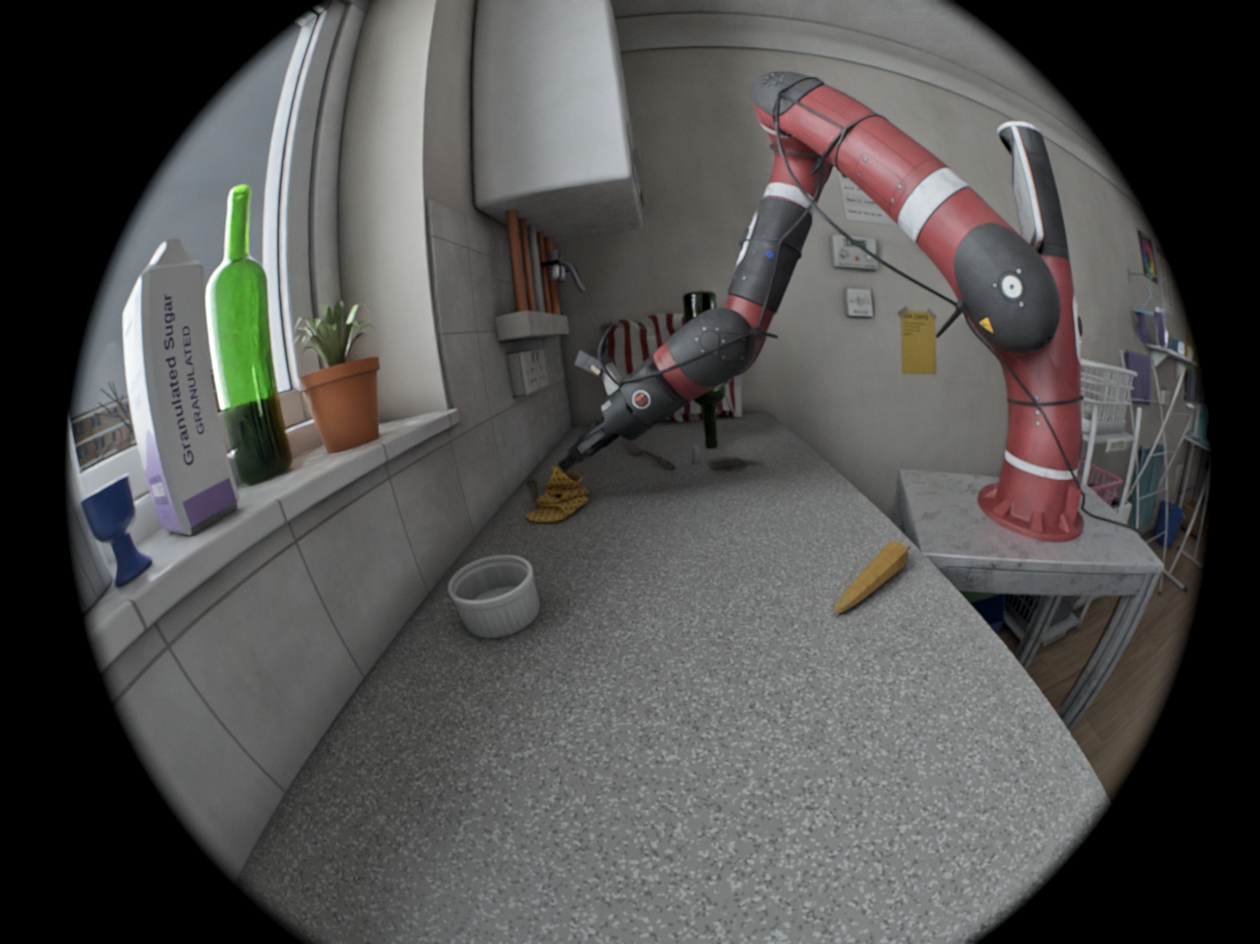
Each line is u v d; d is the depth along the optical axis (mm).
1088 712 604
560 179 559
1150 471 809
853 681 260
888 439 1196
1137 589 236
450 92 423
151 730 69
